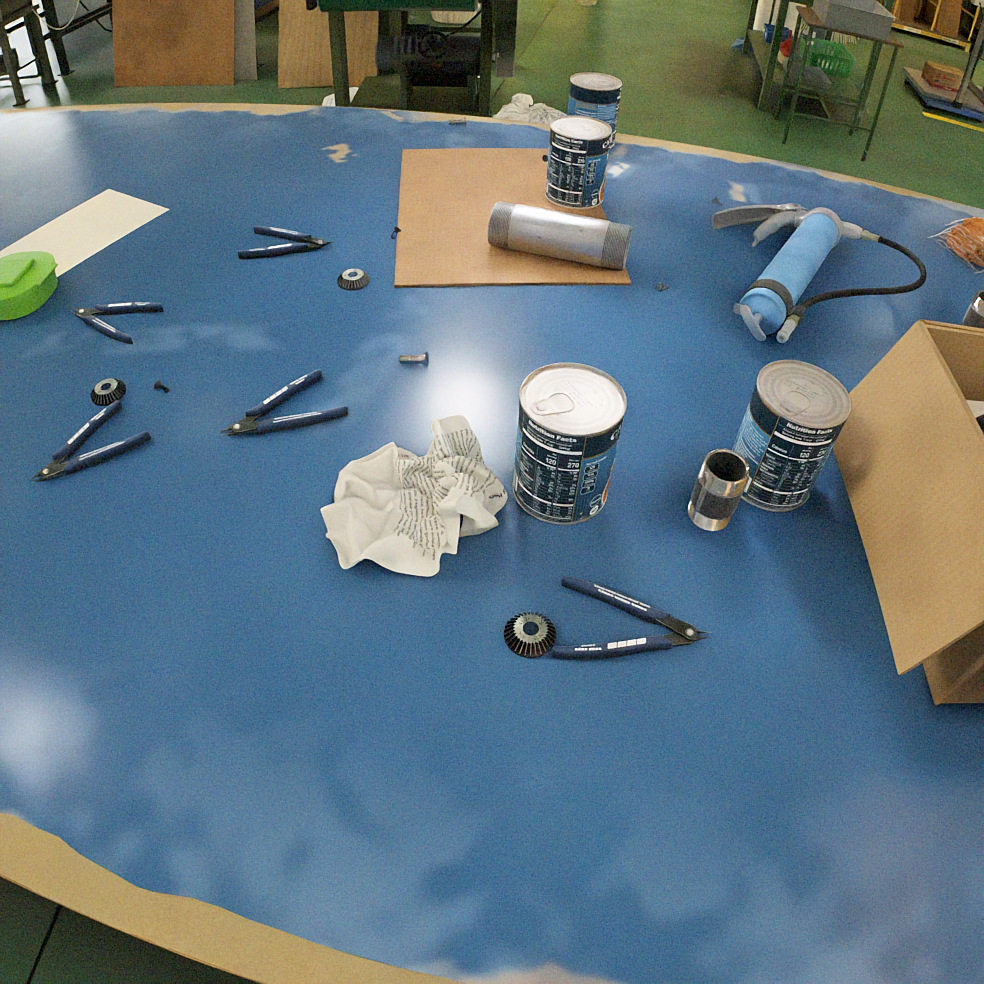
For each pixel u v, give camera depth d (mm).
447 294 897
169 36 3481
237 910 430
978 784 488
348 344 826
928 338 587
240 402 758
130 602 589
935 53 5055
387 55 2347
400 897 443
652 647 570
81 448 709
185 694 536
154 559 620
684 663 568
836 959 409
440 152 1177
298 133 1247
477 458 686
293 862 456
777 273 856
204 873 445
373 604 599
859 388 661
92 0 5604
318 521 655
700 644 579
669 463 714
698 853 465
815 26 2749
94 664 547
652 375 803
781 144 3192
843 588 616
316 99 3382
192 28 3442
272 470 695
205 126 1285
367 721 530
